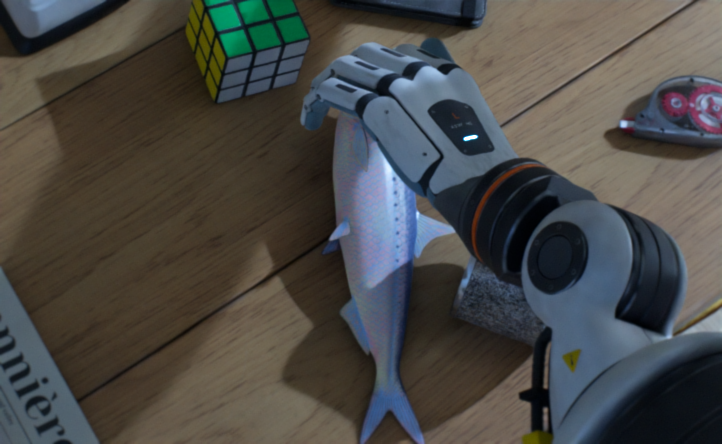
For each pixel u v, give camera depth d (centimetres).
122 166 122.5
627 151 130.6
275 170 124.5
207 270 120.2
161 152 123.6
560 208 99.0
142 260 119.7
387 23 131.8
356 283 119.8
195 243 120.9
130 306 118.0
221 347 117.9
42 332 116.1
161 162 123.2
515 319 117.4
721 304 134.2
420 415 118.3
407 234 121.7
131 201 121.5
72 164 121.9
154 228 120.9
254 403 116.6
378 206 121.2
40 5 121.9
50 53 125.5
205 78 126.4
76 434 112.9
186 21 128.7
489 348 121.4
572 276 96.1
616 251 95.9
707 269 127.3
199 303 119.0
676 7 137.3
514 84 131.4
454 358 120.6
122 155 122.9
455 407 119.0
